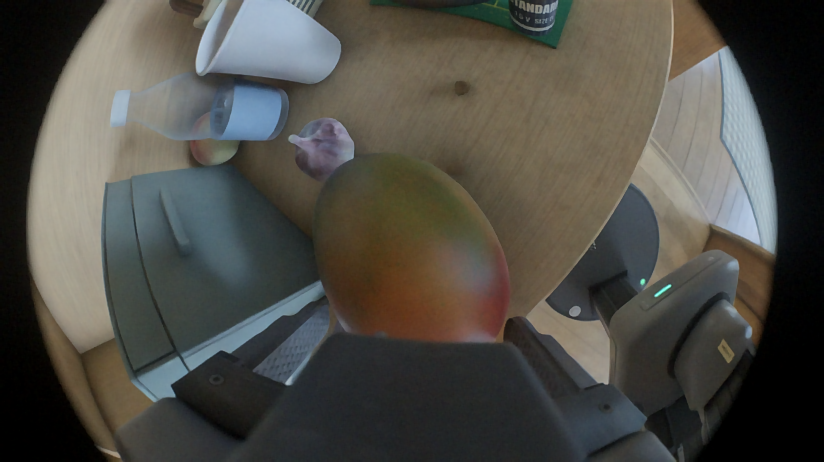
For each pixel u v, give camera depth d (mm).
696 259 137
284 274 179
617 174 112
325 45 157
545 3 69
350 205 103
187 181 201
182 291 109
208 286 127
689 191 496
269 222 226
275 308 153
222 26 105
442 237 93
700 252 482
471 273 93
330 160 170
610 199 119
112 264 73
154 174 171
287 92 217
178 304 100
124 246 91
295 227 242
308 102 207
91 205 105
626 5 54
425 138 168
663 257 638
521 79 127
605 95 102
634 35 66
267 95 187
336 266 103
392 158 114
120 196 113
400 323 93
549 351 75
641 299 194
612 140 109
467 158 159
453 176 166
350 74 181
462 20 130
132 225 109
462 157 160
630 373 165
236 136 187
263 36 103
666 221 609
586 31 90
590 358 895
